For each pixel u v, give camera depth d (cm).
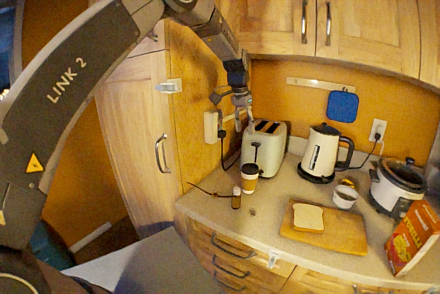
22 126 7.0
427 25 19.5
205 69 58.5
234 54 35.9
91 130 119.0
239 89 44.8
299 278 46.5
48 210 93.7
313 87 77.0
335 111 73.1
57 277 11.9
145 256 42.6
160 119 53.0
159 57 44.0
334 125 77.7
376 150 68.8
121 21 12.1
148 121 57.2
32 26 55.5
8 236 5.6
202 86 59.5
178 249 45.8
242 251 56.9
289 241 44.3
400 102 54.8
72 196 112.1
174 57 45.6
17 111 6.5
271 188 66.9
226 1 52.4
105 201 140.8
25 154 7.4
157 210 79.9
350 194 56.1
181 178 61.5
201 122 64.0
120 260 40.2
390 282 24.9
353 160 75.7
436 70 23.5
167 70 45.1
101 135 127.6
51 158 9.3
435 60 22.5
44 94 8.3
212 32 28.1
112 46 12.2
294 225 46.2
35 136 8.0
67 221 108.7
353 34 37.2
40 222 81.7
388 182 44.3
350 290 36.8
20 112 6.8
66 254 97.0
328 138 61.8
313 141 66.7
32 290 5.7
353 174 72.6
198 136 64.5
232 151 92.7
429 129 47.8
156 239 48.4
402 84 51.4
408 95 51.1
